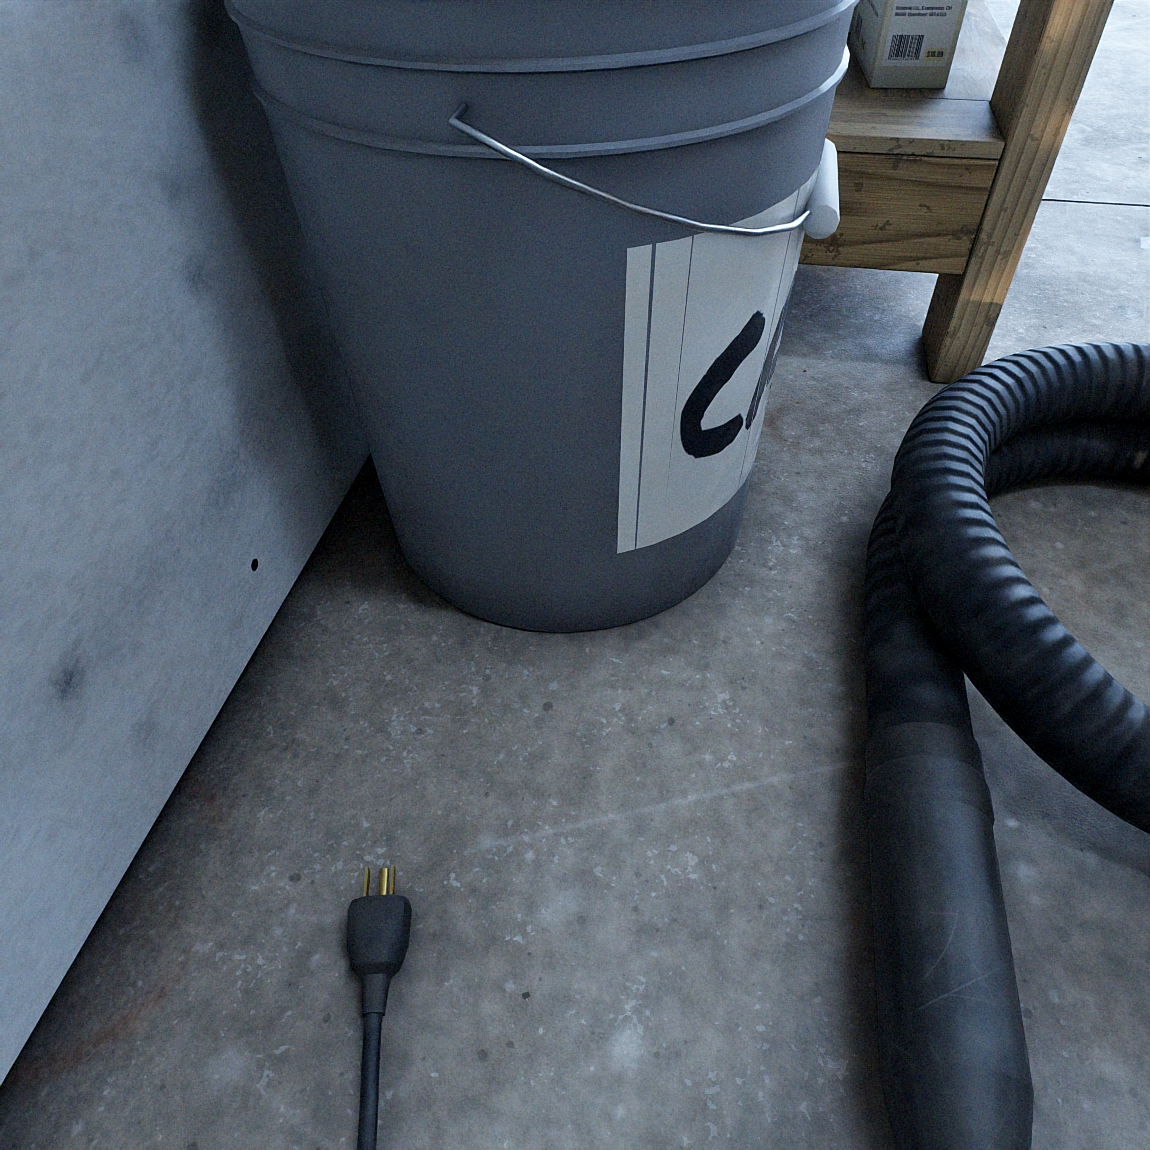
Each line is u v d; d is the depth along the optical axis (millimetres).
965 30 801
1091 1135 359
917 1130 325
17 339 328
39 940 380
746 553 605
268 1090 376
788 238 418
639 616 557
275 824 465
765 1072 378
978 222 646
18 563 342
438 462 467
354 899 411
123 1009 401
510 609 544
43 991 386
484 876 443
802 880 438
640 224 355
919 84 684
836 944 416
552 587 521
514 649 548
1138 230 949
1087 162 1086
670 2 297
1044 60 566
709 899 432
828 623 558
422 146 330
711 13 305
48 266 339
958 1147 315
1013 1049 336
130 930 426
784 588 581
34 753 363
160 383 414
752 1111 368
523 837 457
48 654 364
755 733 501
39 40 322
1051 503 636
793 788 475
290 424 542
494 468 454
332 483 612
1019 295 853
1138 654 536
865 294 860
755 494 649
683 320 398
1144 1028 388
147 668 431
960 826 396
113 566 397
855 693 519
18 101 316
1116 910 425
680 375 422
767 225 393
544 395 413
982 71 715
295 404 546
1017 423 565
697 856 448
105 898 421
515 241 354
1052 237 941
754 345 447
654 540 506
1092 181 1044
